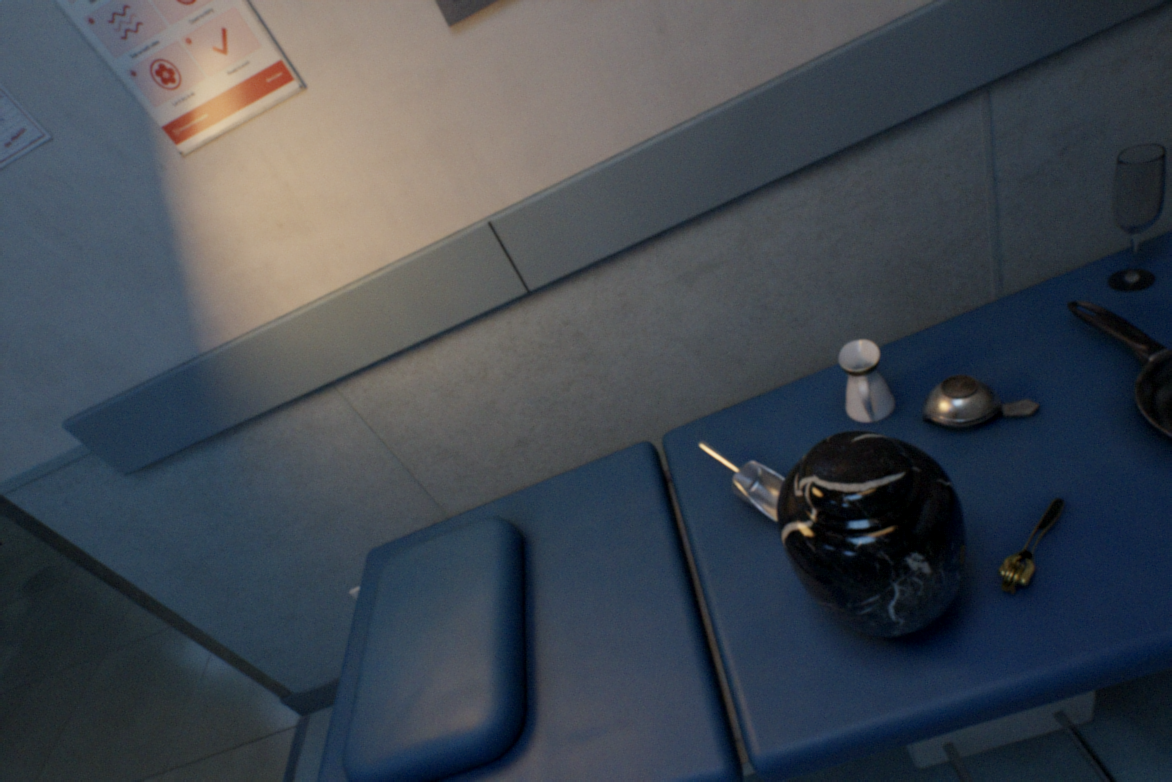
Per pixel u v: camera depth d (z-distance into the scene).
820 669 0.812
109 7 0.869
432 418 1.324
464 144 1.018
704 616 1.006
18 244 1.042
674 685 0.874
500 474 1.431
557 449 1.405
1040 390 0.971
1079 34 0.991
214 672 2.209
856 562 0.661
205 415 1.241
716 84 1.003
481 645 0.970
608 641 0.964
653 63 0.977
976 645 0.760
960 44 0.982
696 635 0.918
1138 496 0.806
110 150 0.975
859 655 0.805
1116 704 1.159
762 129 1.027
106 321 1.134
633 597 1.002
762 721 0.796
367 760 0.911
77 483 1.335
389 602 1.115
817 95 1.005
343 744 1.025
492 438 1.369
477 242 1.091
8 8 0.863
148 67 0.913
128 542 1.444
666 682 0.882
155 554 1.474
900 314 1.285
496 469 1.421
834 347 1.316
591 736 0.870
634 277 1.181
